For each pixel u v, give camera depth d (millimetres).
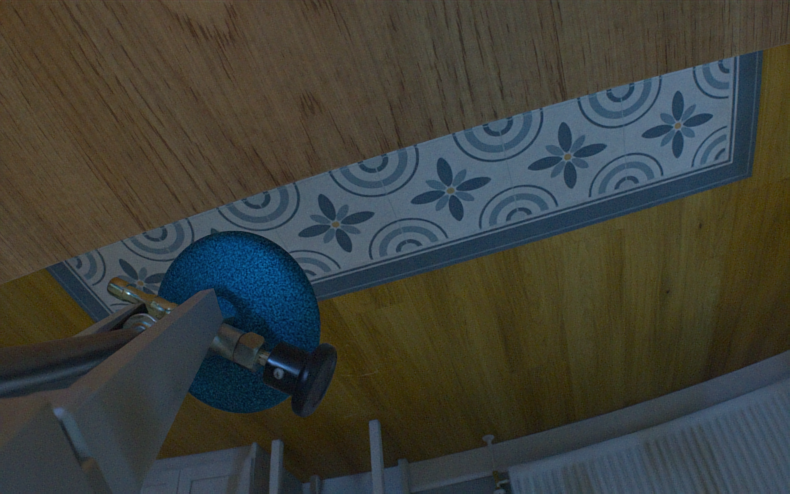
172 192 267
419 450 1993
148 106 235
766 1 222
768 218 1370
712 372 1873
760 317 1680
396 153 1142
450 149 1147
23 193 257
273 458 1805
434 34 227
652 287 1503
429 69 238
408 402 1761
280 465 1793
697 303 1579
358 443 1918
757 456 1528
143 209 272
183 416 1731
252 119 246
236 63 227
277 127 250
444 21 224
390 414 1801
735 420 1656
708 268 1477
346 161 265
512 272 1405
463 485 1941
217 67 227
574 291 1477
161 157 253
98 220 273
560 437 1951
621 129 1146
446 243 1317
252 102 240
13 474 62
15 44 206
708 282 1519
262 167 263
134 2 204
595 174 1220
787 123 1165
